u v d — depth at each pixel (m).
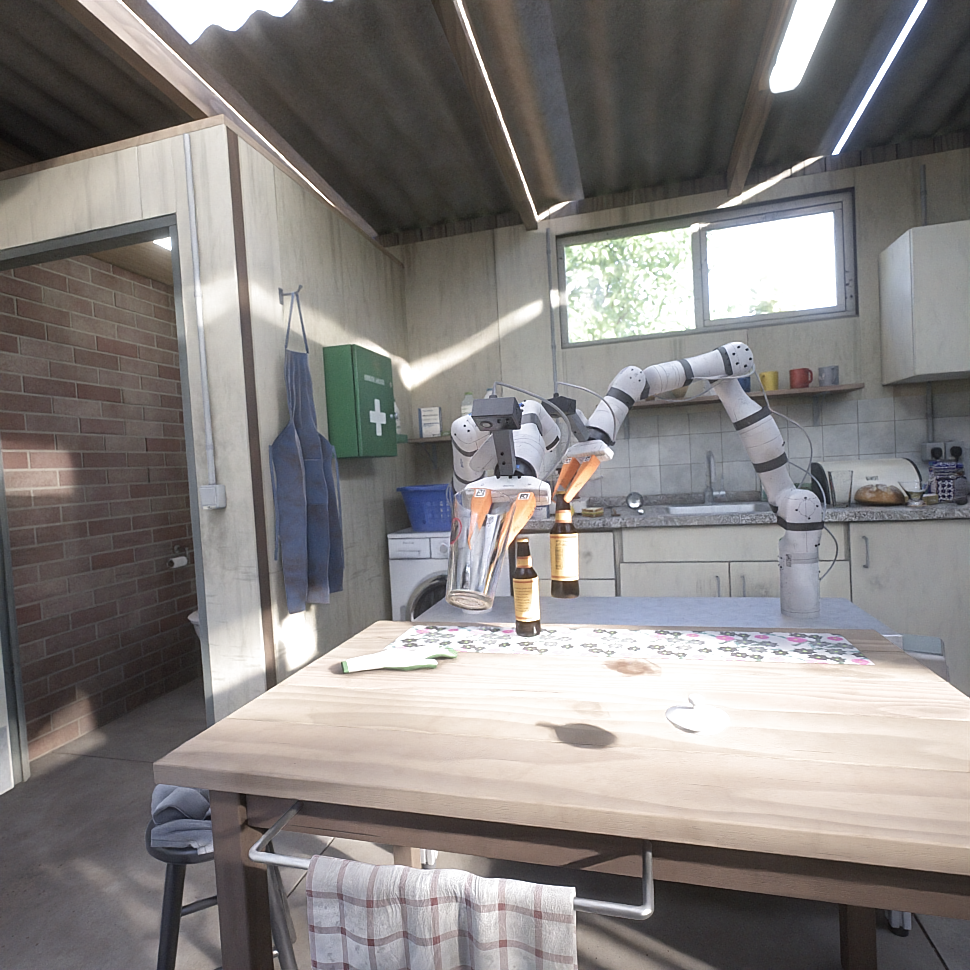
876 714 0.865
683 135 2.570
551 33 1.989
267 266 2.030
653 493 2.958
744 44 2.065
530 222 2.977
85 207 2.004
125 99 2.185
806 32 1.606
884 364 2.631
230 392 1.885
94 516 2.792
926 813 0.628
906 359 2.418
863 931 1.206
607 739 0.836
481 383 3.179
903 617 2.148
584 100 2.322
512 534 0.825
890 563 2.151
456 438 1.356
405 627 1.497
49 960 1.404
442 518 2.733
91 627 2.751
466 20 1.793
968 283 2.283
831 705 0.904
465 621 1.631
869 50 2.078
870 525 2.162
